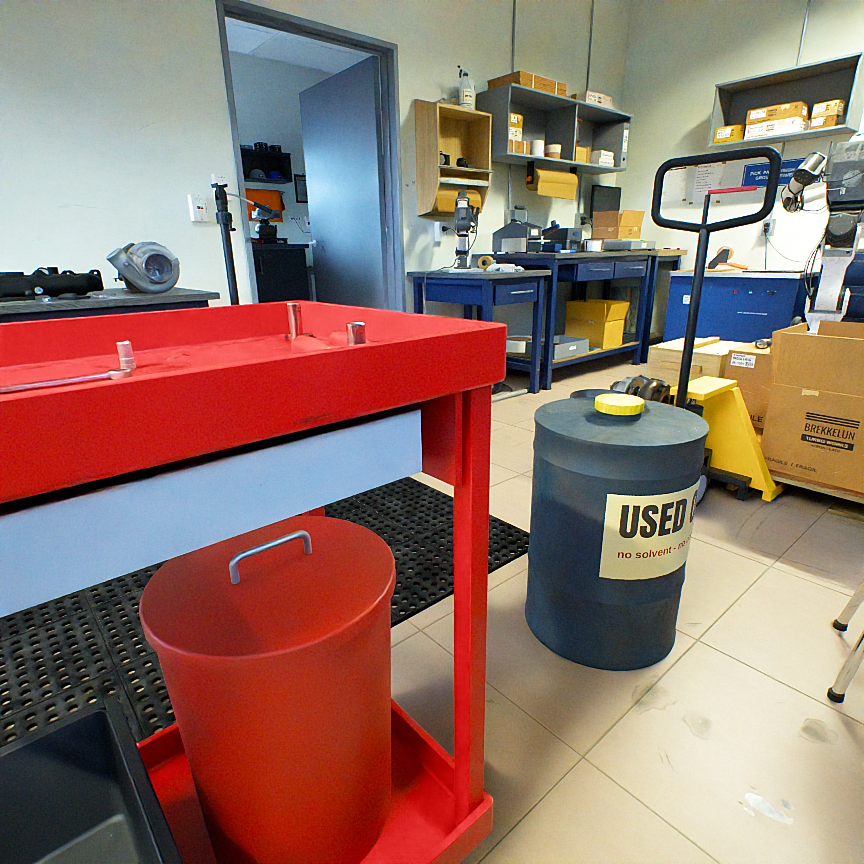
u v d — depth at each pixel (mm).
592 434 1128
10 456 300
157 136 2500
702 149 4277
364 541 760
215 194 2542
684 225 1708
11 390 530
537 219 4318
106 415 326
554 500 1202
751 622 1404
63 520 371
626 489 1101
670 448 1071
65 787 751
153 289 2045
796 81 3712
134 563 409
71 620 1441
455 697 708
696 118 4259
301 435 698
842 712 1130
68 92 2256
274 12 2687
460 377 517
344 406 437
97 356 693
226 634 579
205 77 2569
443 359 496
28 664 1285
